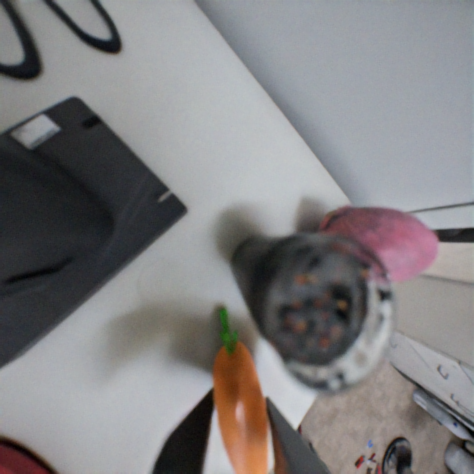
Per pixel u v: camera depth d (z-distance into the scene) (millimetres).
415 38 68
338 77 97
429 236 63
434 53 67
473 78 65
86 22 92
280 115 128
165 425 94
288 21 94
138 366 92
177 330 99
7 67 76
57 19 88
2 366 69
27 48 79
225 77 115
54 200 54
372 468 1234
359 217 81
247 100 120
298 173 130
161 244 98
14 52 82
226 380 75
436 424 1493
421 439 1420
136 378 91
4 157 51
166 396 95
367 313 51
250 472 66
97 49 93
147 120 99
